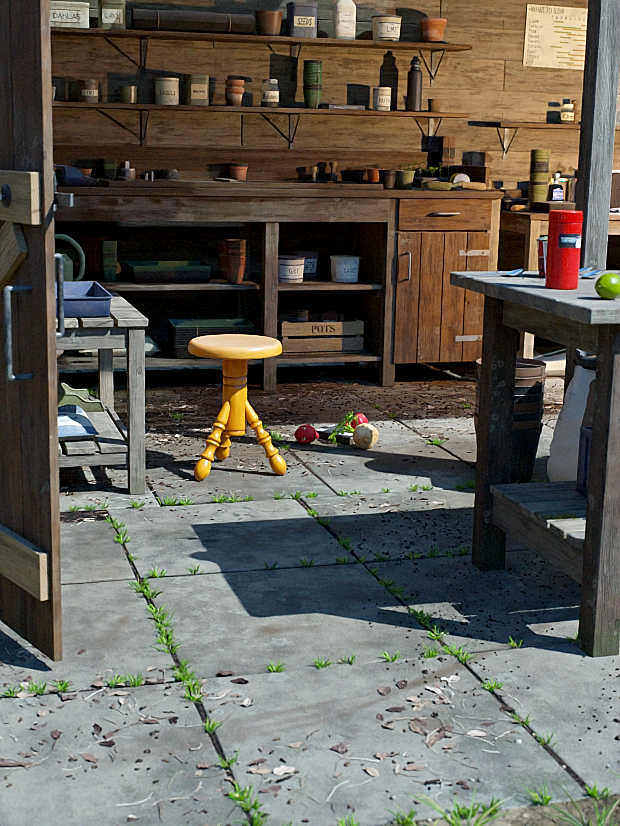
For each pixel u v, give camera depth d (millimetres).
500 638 2913
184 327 5699
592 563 2787
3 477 2783
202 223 5659
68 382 5885
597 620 2792
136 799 2166
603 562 2766
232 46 6032
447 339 5961
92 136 5941
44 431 2581
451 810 2151
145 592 3116
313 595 3166
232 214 5561
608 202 4140
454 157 6446
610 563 2772
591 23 4051
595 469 2758
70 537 3585
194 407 5376
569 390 4018
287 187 5694
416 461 4537
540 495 3219
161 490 4085
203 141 6086
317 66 6015
